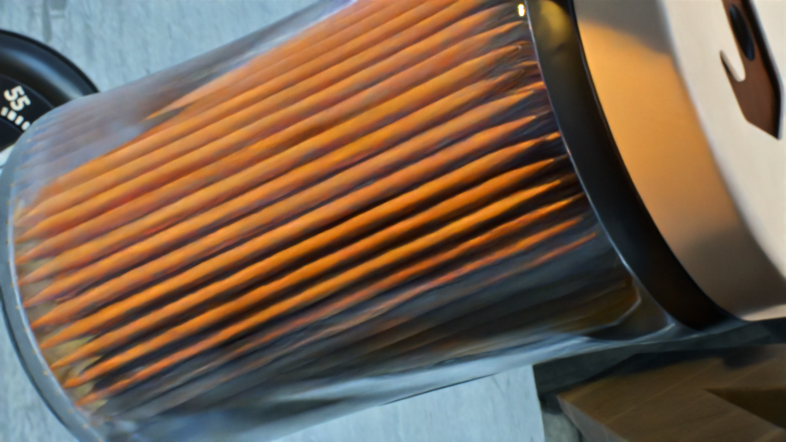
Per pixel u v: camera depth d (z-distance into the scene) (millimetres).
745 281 153
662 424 153
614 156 149
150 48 713
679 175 147
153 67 710
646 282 155
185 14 747
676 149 146
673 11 145
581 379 2611
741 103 163
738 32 186
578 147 150
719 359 164
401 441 787
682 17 151
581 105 149
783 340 219
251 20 797
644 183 149
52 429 578
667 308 158
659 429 152
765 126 168
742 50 186
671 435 149
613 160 149
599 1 148
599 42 148
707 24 157
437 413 827
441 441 821
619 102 147
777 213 157
